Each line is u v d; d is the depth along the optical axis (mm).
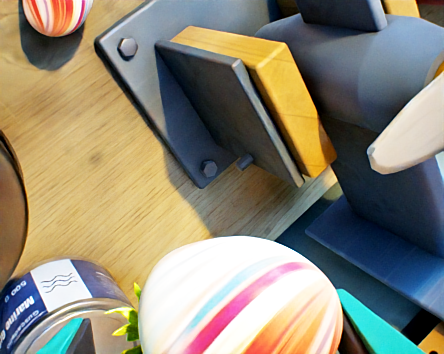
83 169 388
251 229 493
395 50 264
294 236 527
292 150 326
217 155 432
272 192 492
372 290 440
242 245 109
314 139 321
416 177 335
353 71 279
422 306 367
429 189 341
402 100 261
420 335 392
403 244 409
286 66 293
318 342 103
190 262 108
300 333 101
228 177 460
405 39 264
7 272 278
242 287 101
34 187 374
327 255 489
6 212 268
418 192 345
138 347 119
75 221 399
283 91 298
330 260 484
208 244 113
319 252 497
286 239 529
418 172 332
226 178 459
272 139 318
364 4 268
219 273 103
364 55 274
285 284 102
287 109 303
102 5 358
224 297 100
